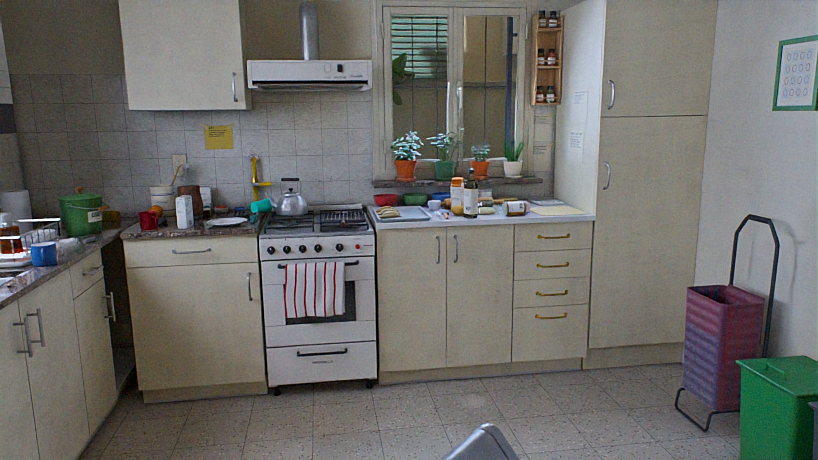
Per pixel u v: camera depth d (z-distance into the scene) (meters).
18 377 2.004
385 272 3.078
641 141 3.150
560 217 3.134
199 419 2.917
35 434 2.105
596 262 3.243
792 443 2.247
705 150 3.212
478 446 1.091
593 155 3.180
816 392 2.201
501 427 2.808
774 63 2.713
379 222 3.019
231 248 2.938
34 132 3.250
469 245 3.118
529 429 2.788
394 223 3.008
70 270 2.443
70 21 3.177
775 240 2.605
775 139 2.723
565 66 3.491
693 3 3.051
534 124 3.652
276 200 3.509
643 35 3.044
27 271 2.223
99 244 2.701
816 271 2.529
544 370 3.391
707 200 3.212
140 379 2.994
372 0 3.369
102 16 3.194
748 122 2.887
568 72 3.453
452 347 3.212
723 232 3.096
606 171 3.153
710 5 3.067
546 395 3.119
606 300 3.295
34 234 2.595
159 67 2.994
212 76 3.039
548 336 3.284
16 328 2.003
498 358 3.265
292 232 2.987
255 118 3.405
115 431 2.819
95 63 3.232
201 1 2.966
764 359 2.490
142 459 2.587
